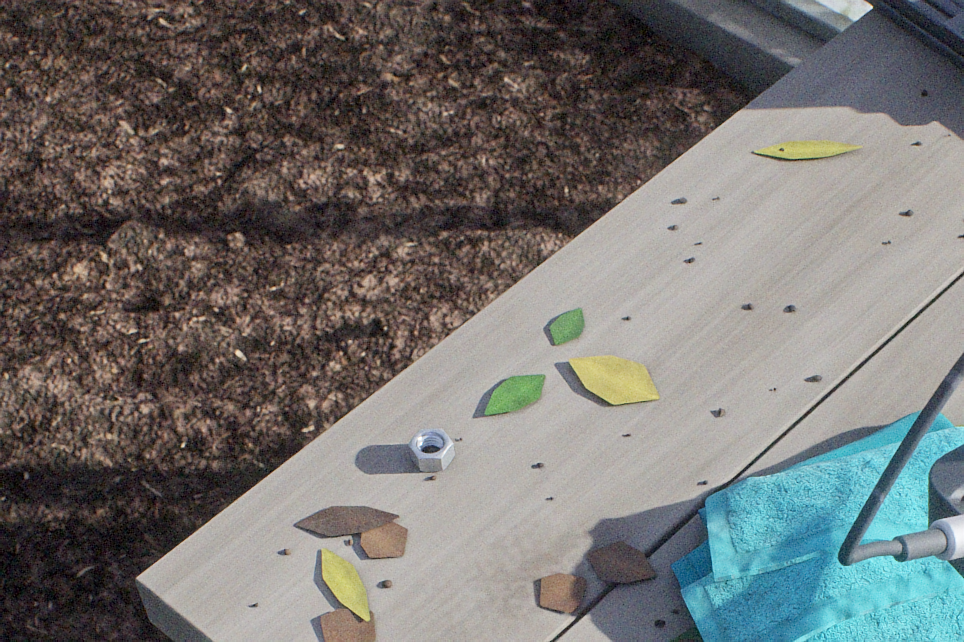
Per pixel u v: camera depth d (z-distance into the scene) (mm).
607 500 926
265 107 2163
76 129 2137
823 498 877
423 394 968
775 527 875
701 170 1060
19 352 1932
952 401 959
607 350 983
